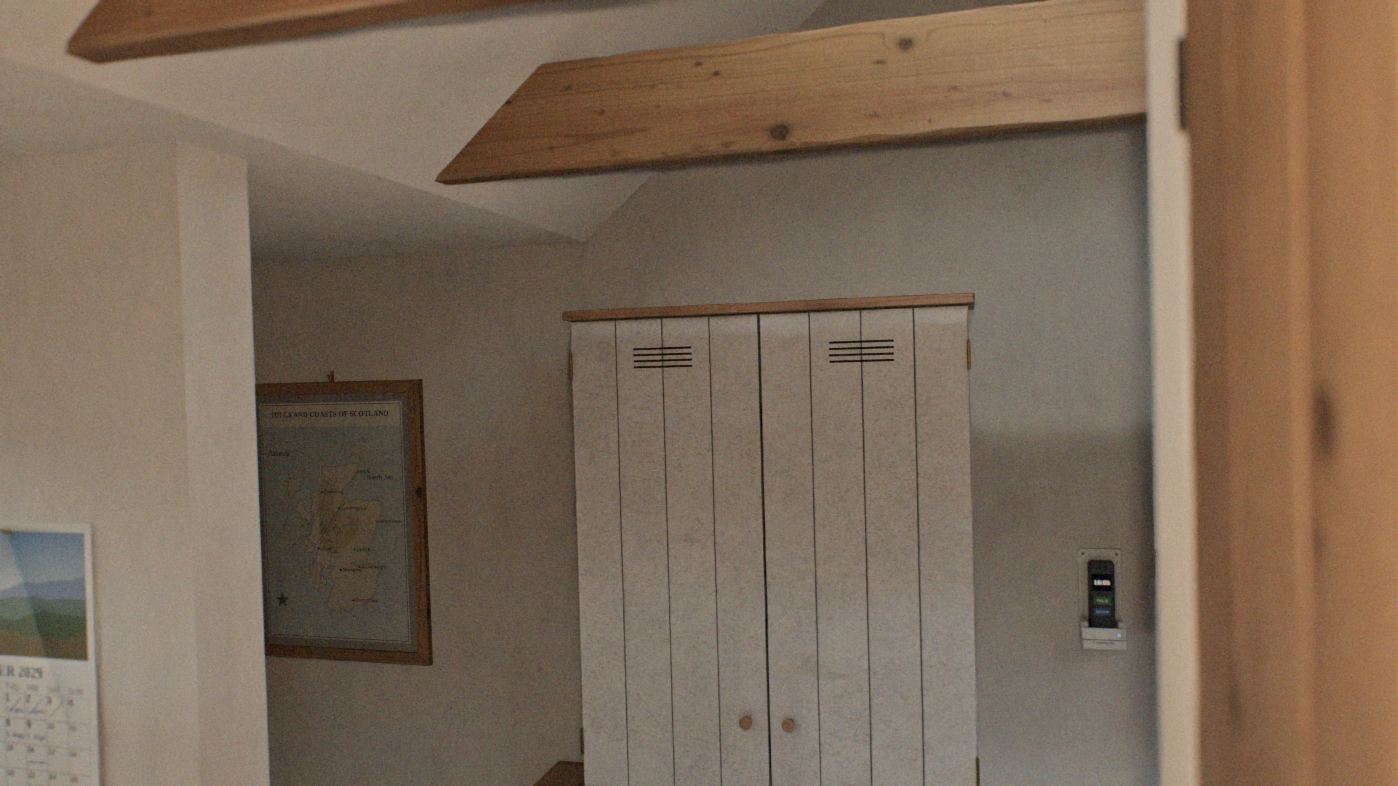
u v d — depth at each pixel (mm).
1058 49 1297
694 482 1917
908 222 2012
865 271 2038
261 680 1314
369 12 837
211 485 1235
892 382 1812
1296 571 377
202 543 1218
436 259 2298
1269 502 410
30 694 1266
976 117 1327
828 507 1849
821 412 1848
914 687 1816
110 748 1243
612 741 1976
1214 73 484
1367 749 312
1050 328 1945
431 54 1290
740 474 1892
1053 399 1947
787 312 1879
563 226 2047
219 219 1258
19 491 1271
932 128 1342
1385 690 297
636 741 1962
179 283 1197
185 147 1205
